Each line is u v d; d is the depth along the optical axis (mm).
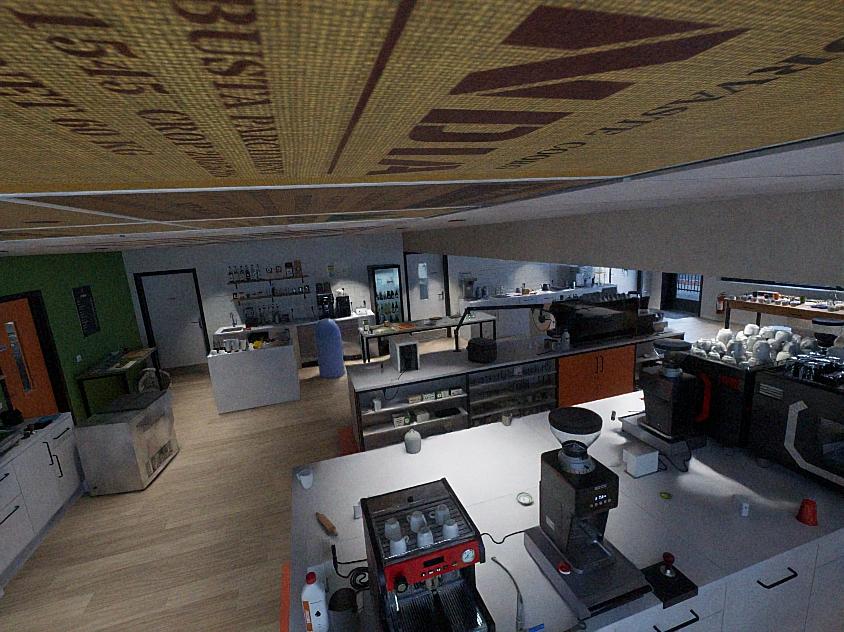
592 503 1576
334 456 4536
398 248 8567
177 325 7659
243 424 5511
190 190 526
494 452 2769
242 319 7887
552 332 5318
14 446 3355
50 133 255
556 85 231
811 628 2013
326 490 2475
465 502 2279
